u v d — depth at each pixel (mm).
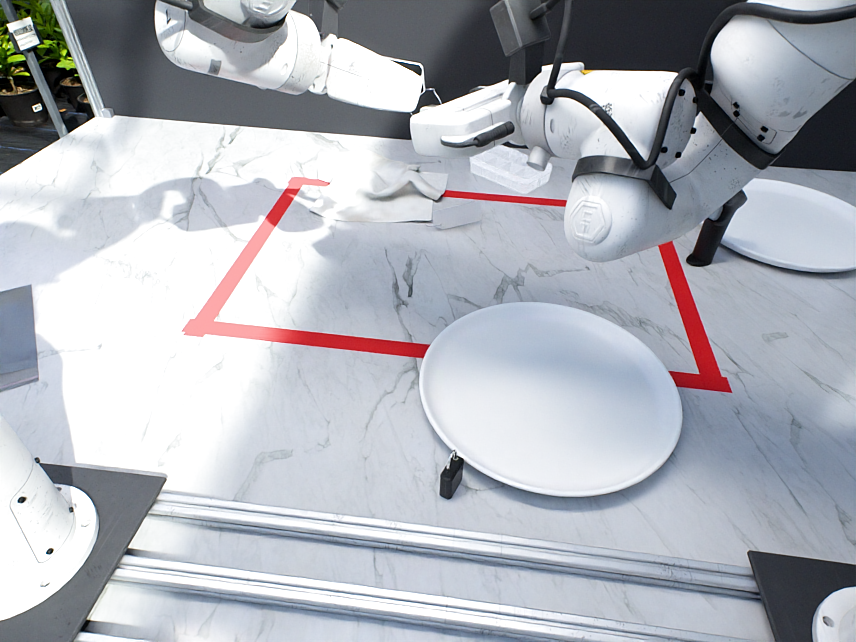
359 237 979
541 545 535
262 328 790
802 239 995
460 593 519
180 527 561
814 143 1206
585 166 456
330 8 566
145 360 735
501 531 567
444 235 992
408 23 1145
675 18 1085
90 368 722
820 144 1206
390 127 1290
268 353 752
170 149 1224
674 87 413
